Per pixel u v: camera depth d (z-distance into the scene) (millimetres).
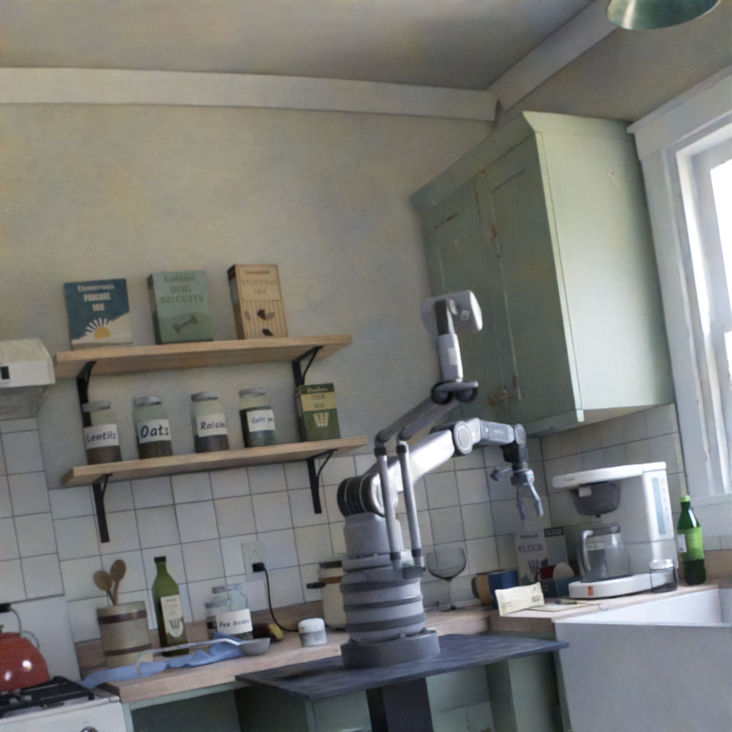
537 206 2691
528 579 3344
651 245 2820
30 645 2489
